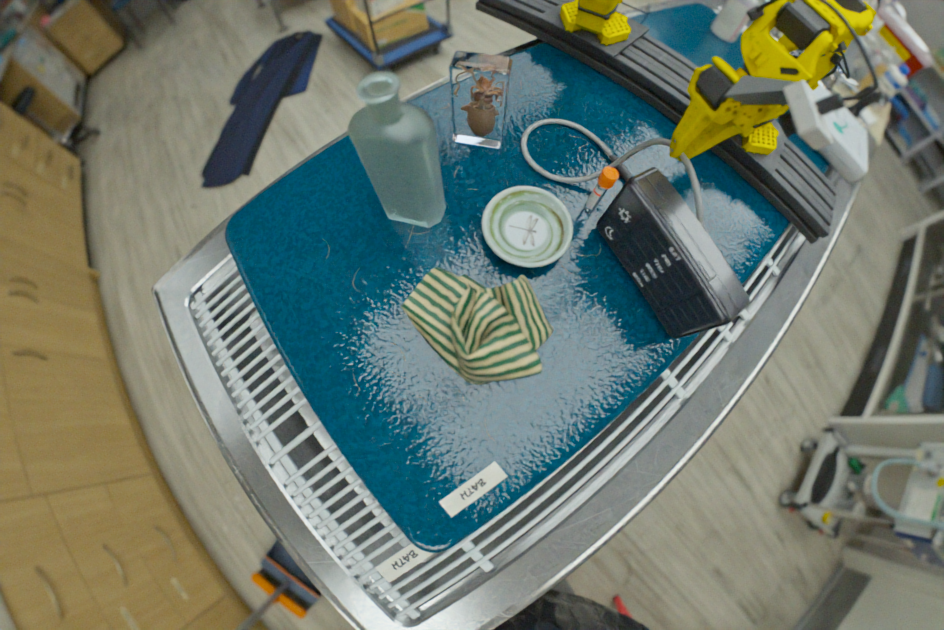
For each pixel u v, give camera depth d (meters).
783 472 1.219
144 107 1.518
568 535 0.329
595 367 0.346
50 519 0.432
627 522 0.332
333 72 1.590
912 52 0.420
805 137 0.152
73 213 1.135
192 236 1.319
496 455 0.320
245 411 0.351
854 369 1.364
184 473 1.067
